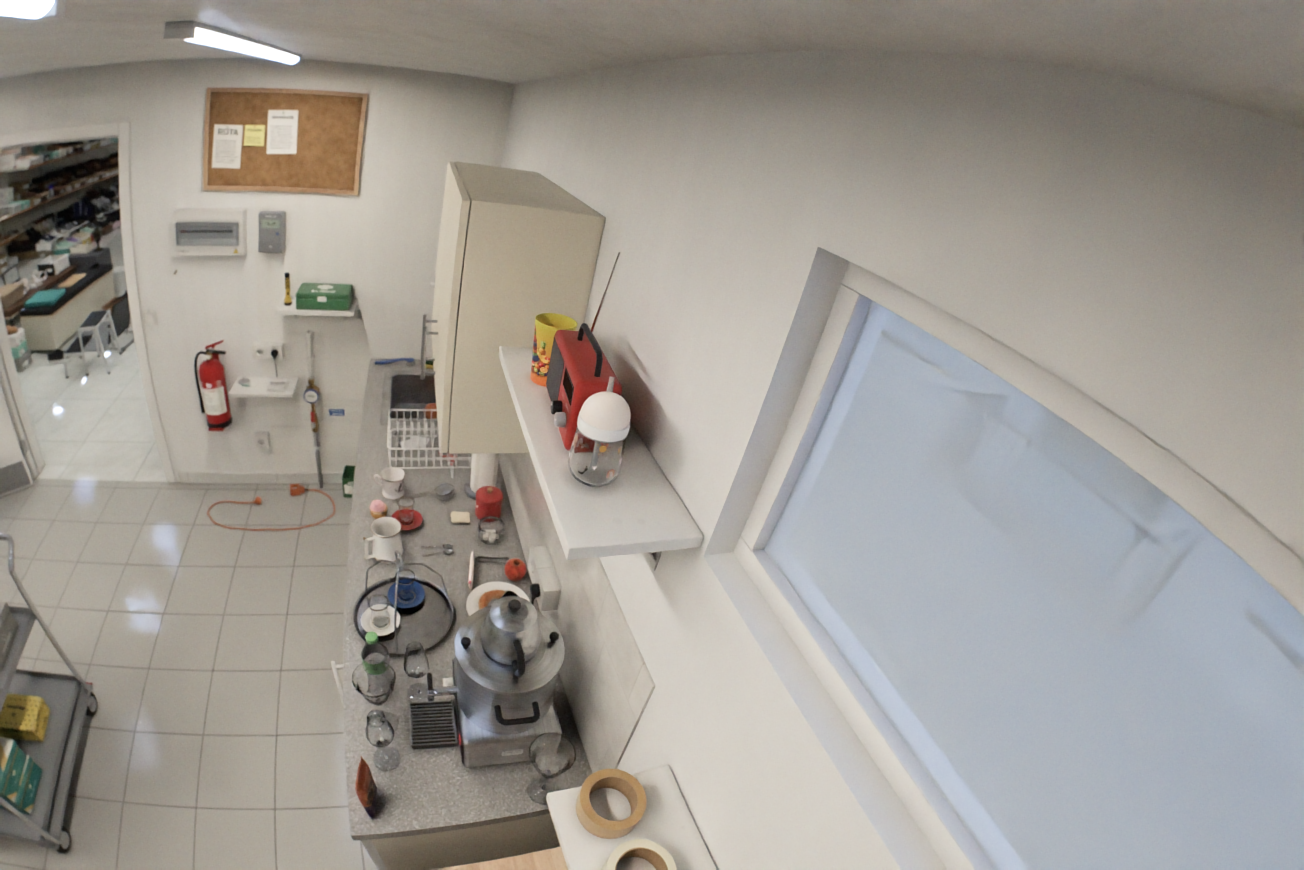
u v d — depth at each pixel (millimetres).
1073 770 325
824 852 495
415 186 2443
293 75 1930
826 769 512
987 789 398
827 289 589
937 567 489
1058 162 305
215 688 1785
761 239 644
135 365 3532
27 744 1025
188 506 2568
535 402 978
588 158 1263
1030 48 284
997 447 434
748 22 496
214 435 2660
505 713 1049
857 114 486
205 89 1780
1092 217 288
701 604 768
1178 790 236
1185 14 137
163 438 2515
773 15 446
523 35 880
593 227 1138
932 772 461
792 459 670
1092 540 346
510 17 718
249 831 1360
